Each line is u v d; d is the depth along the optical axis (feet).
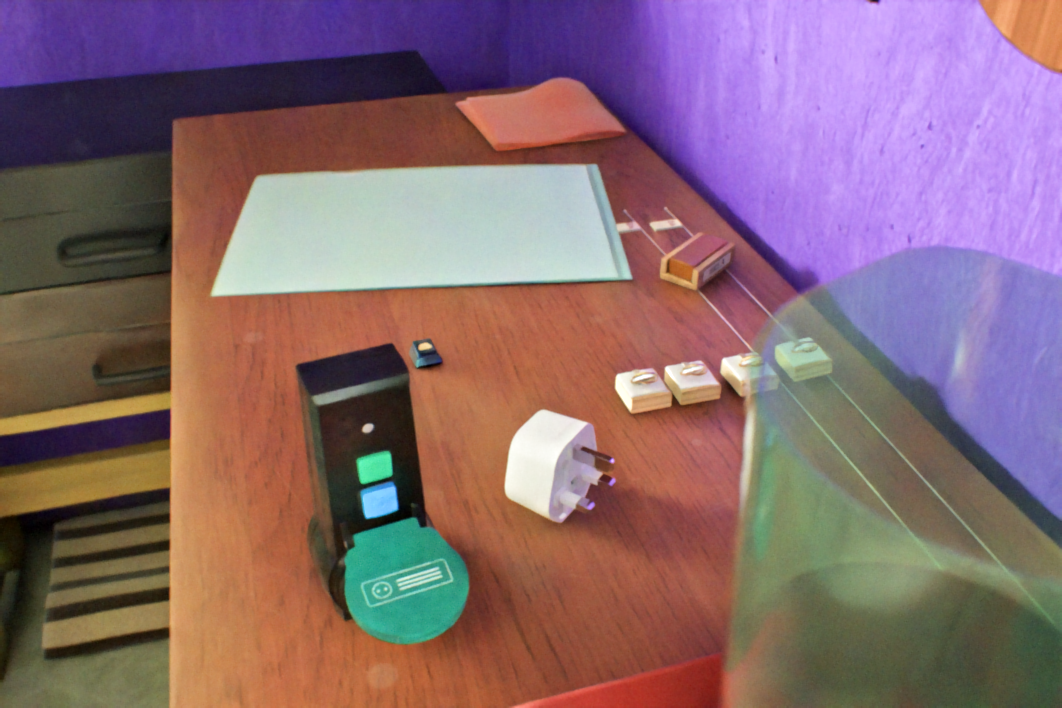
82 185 3.614
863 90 2.184
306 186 2.941
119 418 5.392
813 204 2.453
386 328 2.310
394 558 1.442
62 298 3.801
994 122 1.817
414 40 4.791
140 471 4.825
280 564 1.690
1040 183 1.733
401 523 1.490
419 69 4.434
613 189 2.949
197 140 3.255
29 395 3.968
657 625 1.583
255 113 3.461
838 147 2.311
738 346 2.251
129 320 3.923
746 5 2.619
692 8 2.926
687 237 2.695
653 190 2.945
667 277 2.480
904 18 2.014
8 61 4.341
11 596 5.142
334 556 1.516
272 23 4.568
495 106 3.460
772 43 2.522
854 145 2.248
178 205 2.850
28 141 3.725
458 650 1.541
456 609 1.385
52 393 3.991
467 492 1.842
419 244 2.636
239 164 3.094
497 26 4.870
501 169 3.039
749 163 2.737
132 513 5.413
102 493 4.828
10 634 4.937
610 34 3.592
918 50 1.988
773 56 2.527
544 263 2.555
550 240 2.658
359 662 1.521
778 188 2.606
